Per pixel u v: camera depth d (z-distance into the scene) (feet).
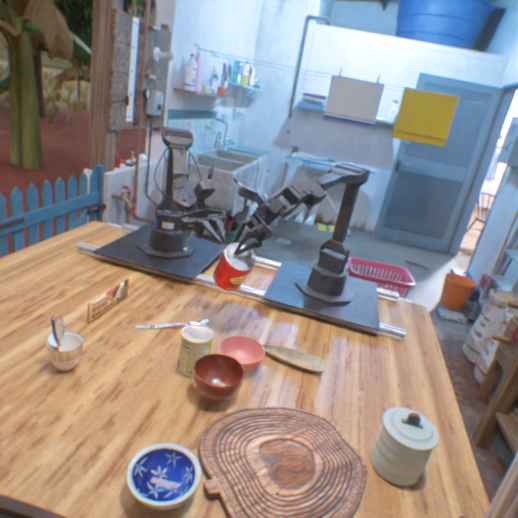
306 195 3.407
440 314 11.177
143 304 3.943
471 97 15.058
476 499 2.465
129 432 2.501
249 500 2.152
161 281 4.458
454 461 2.724
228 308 4.151
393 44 15.553
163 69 9.566
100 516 1.981
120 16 7.415
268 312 4.219
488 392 7.870
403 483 2.446
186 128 11.300
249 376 3.205
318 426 2.749
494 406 6.400
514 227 11.331
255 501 2.156
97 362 3.051
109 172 8.487
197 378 2.747
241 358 3.356
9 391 2.621
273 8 16.055
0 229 5.916
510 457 6.590
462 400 7.829
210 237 3.594
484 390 7.875
